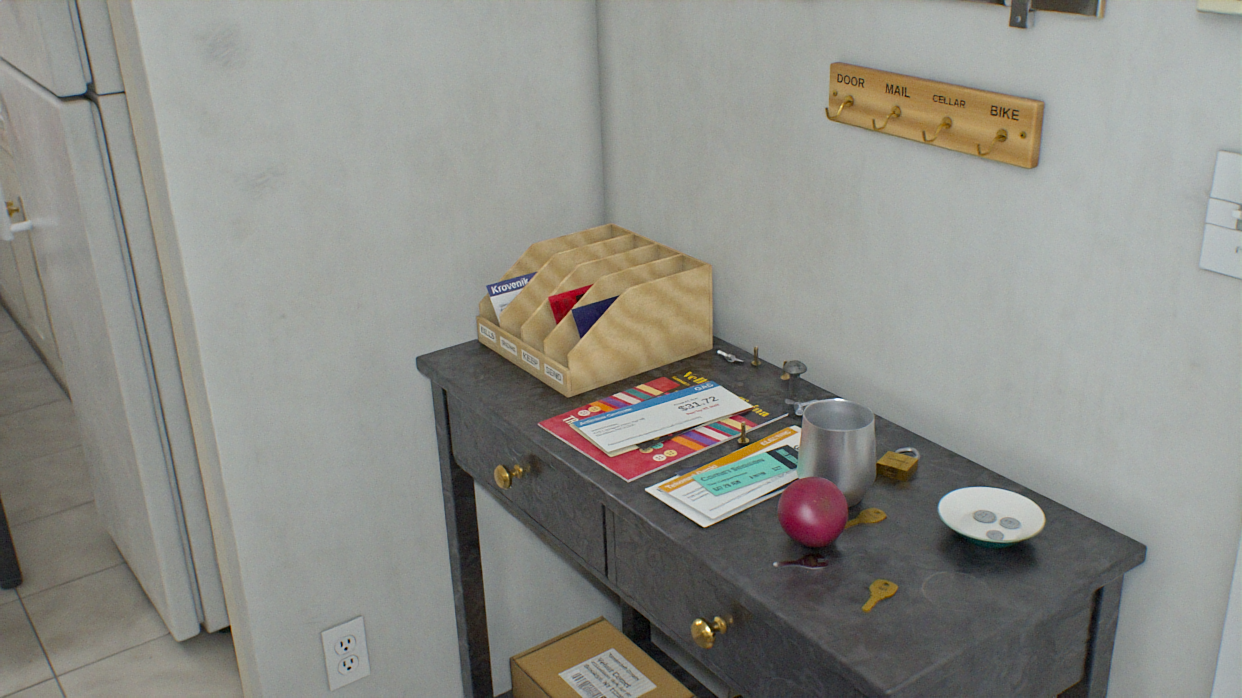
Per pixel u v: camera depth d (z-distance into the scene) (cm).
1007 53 130.8
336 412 186.3
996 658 123.1
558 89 191.2
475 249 191.5
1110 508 135.2
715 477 144.2
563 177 196.9
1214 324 119.5
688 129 179.3
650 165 189.4
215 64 160.1
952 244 143.8
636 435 153.9
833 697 120.2
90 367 249.3
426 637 210.0
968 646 115.8
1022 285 137.0
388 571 201.1
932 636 117.2
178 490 241.7
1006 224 136.7
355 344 184.6
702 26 170.7
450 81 180.1
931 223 145.6
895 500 139.5
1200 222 118.0
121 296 222.2
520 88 187.3
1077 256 130.2
